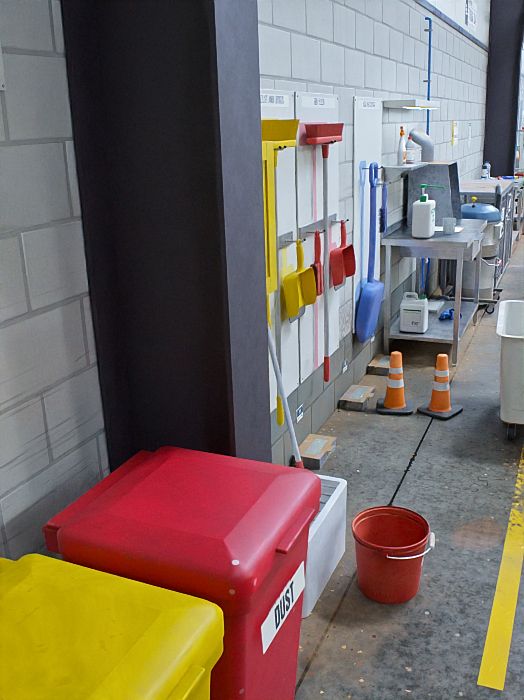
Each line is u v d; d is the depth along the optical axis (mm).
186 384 2063
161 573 1407
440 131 6668
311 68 3376
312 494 1660
